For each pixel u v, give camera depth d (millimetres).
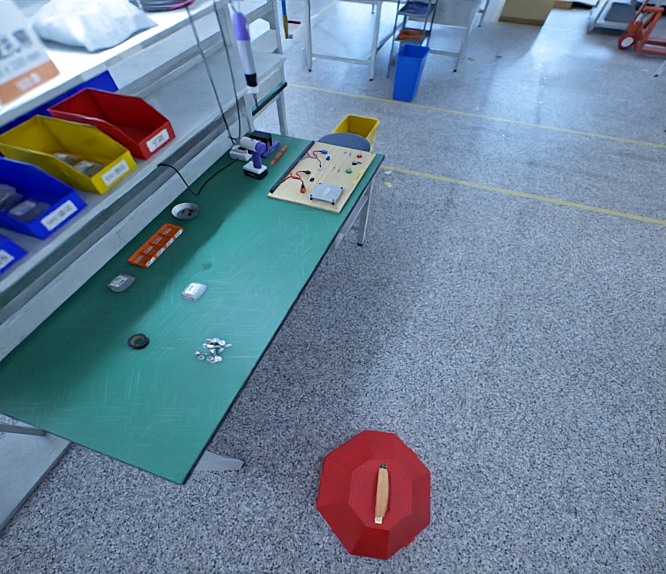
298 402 1768
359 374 1857
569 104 3544
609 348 1959
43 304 1128
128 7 821
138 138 1055
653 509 1513
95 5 768
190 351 1113
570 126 3303
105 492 1532
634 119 3386
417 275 2249
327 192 1512
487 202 2665
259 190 1574
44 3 911
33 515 1481
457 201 2668
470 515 1495
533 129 3267
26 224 839
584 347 1961
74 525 1462
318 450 1639
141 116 1034
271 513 1492
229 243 1385
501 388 1820
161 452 941
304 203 1505
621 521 1487
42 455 1590
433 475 1582
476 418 1730
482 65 4052
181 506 1504
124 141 952
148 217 1404
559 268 2293
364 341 1971
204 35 1527
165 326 1165
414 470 1417
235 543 1431
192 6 964
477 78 3860
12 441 1623
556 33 4635
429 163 2946
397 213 2585
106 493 1530
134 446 949
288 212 1492
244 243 1386
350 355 1920
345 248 2379
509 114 3420
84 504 1505
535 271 2276
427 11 3196
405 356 1920
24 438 1631
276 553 1413
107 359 1095
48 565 1385
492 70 3978
